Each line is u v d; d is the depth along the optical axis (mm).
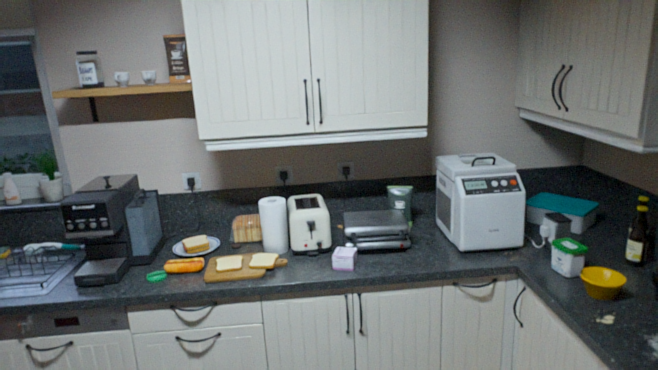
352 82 1766
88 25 1988
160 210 2100
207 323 1758
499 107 2217
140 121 2116
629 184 1988
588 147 2268
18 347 1729
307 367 1844
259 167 2216
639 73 1391
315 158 2223
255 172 2221
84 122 2100
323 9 1685
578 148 2304
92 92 1876
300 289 1723
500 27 2113
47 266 1968
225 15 1670
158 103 2099
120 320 1728
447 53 2129
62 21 1976
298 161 2221
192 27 1671
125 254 1893
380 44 1734
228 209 2248
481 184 1835
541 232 1865
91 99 2069
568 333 1469
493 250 1892
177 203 2221
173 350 1781
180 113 2119
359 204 2288
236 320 1763
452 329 1843
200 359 1799
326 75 1752
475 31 2110
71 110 2081
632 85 1424
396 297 1784
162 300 1696
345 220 1989
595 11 1574
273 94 1760
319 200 2026
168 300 1697
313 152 2214
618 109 1494
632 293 1530
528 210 2140
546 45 1895
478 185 1832
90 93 1876
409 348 1854
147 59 2044
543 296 1571
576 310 1452
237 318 1761
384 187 2273
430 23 2086
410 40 1738
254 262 1828
